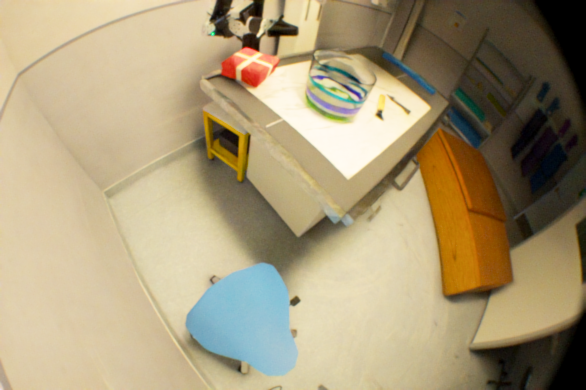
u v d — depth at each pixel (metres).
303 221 1.099
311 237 1.333
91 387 0.256
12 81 0.399
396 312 1.103
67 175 0.775
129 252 1.192
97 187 1.224
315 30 0.972
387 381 0.886
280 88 0.743
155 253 1.243
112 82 0.818
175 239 1.290
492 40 0.824
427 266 1.244
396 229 1.378
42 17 0.354
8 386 0.092
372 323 1.080
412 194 1.535
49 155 0.641
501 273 0.789
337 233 1.351
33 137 0.530
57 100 0.681
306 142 0.618
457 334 0.964
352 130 0.660
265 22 0.487
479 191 1.054
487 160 1.862
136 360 0.496
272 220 1.376
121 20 0.602
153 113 1.125
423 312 1.086
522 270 0.734
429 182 1.501
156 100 1.069
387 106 0.767
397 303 1.131
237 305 0.639
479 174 1.147
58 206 0.574
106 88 0.821
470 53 1.301
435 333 1.001
